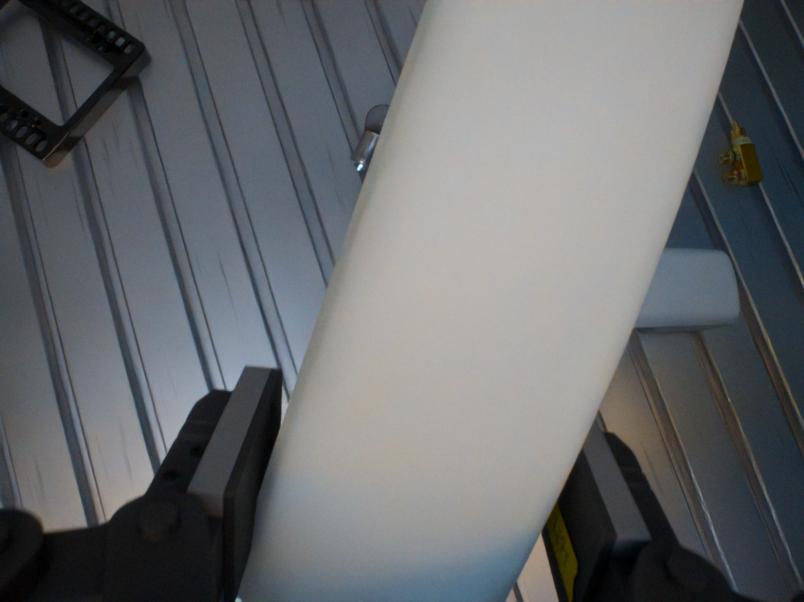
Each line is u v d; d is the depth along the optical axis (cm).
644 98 8.5
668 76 8.6
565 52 8.4
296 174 41.2
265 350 37.7
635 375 39.3
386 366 8.9
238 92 40.7
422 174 8.6
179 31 41.4
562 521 10.2
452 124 8.5
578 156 8.5
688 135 8.8
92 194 39.8
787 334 40.7
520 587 36.3
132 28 41.0
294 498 9.6
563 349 8.9
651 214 8.8
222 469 8.8
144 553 7.2
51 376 36.4
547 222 8.5
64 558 7.5
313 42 41.9
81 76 40.0
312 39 41.9
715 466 38.6
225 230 38.9
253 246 40.1
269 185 39.7
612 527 8.6
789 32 46.2
